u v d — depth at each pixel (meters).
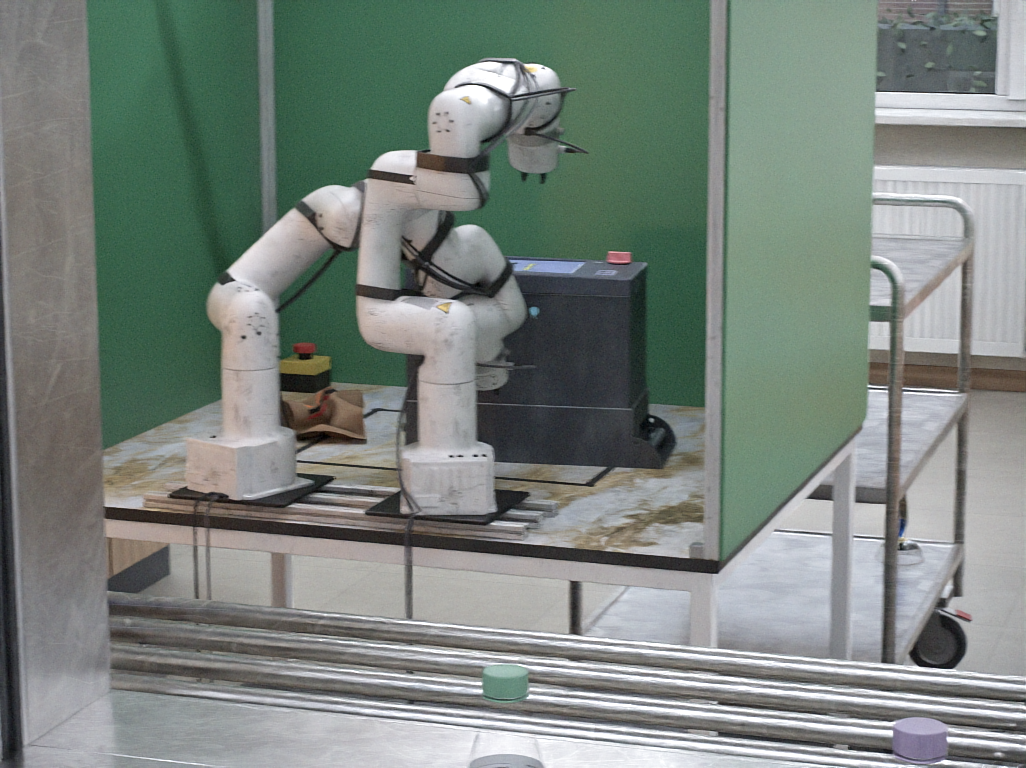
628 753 2.155
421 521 3.368
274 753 2.158
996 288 7.901
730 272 3.164
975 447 7.234
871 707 2.316
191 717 2.252
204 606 2.618
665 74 4.092
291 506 3.432
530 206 4.214
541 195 4.204
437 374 3.359
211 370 4.211
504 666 1.833
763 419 3.387
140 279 3.950
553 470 3.727
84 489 2.254
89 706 2.283
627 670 2.392
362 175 4.307
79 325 2.226
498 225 4.240
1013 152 7.901
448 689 2.355
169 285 4.046
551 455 3.761
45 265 2.160
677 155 4.111
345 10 4.261
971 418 7.629
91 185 2.233
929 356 8.107
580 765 2.126
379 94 4.268
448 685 2.357
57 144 2.168
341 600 5.694
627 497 3.560
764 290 3.345
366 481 3.661
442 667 2.446
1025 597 5.704
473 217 4.252
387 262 3.410
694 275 4.139
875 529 6.312
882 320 4.221
